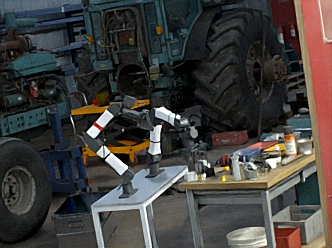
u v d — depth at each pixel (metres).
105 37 11.318
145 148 11.543
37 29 16.837
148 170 5.651
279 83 11.443
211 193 5.025
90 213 6.996
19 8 16.402
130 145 11.362
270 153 5.270
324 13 2.579
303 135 6.145
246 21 11.300
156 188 5.034
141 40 11.022
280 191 5.097
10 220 7.535
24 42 9.115
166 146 11.339
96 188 9.744
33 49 9.238
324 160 2.682
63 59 17.478
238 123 11.205
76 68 16.829
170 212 8.044
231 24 11.124
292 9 18.567
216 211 7.805
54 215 7.053
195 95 11.252
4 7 16.035
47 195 7.980
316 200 6.189
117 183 9.854
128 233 7.493
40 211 7.883
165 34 10.887
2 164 7.493
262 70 11.412
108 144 11.568
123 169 4.937
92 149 4.926
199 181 5.069
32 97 9.272
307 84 2.681
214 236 6.968
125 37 11.219
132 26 11.028
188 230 7.287
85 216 7.018
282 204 6.129
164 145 11.353
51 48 17.156
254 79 11.585
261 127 11.492
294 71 16.821
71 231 7.049
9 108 8.953
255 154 5.526
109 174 10.503
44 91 9.427
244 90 11.132
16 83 9.024
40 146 13.972
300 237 5.583
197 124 13.735
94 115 12.286
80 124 16.175
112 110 4.885
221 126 11.451
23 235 7.690
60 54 17.408
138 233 7.442
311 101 2.685
